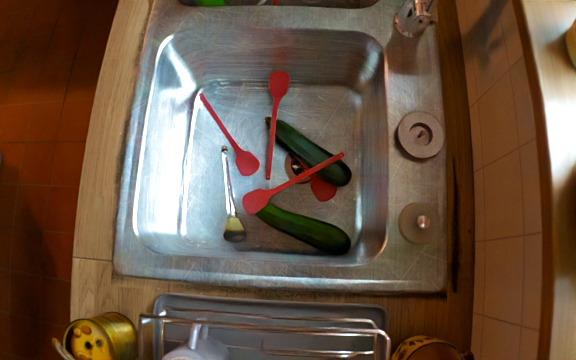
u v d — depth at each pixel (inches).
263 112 30.00
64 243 56.82
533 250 14.87
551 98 13.08
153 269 20.92
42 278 55.81
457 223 21.41
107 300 20.72
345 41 24.46
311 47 25.36
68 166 58.98
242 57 26.84
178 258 21.06
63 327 54.50
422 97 22.60
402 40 23.26
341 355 16.52
